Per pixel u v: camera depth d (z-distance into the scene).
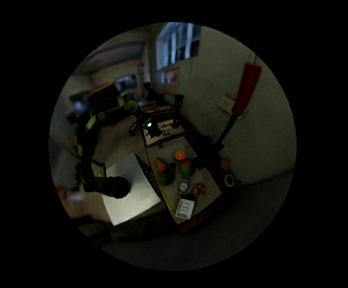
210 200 0.302
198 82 0.403
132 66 1.776
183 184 0.365
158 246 0.122
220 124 0.427
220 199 0.319
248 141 0.254
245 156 0.292
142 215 0.684
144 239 0.181
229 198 0.320
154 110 0.776
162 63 0.748
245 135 0.265
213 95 0.362
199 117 0.615
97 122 0.110
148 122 0.247
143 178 0.434
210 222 0.214
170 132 0.692
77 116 0.781
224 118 0.373
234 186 0.360
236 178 0.382
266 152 0.146
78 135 0.068
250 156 0.255
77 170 0.655
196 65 0.298
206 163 0.478
